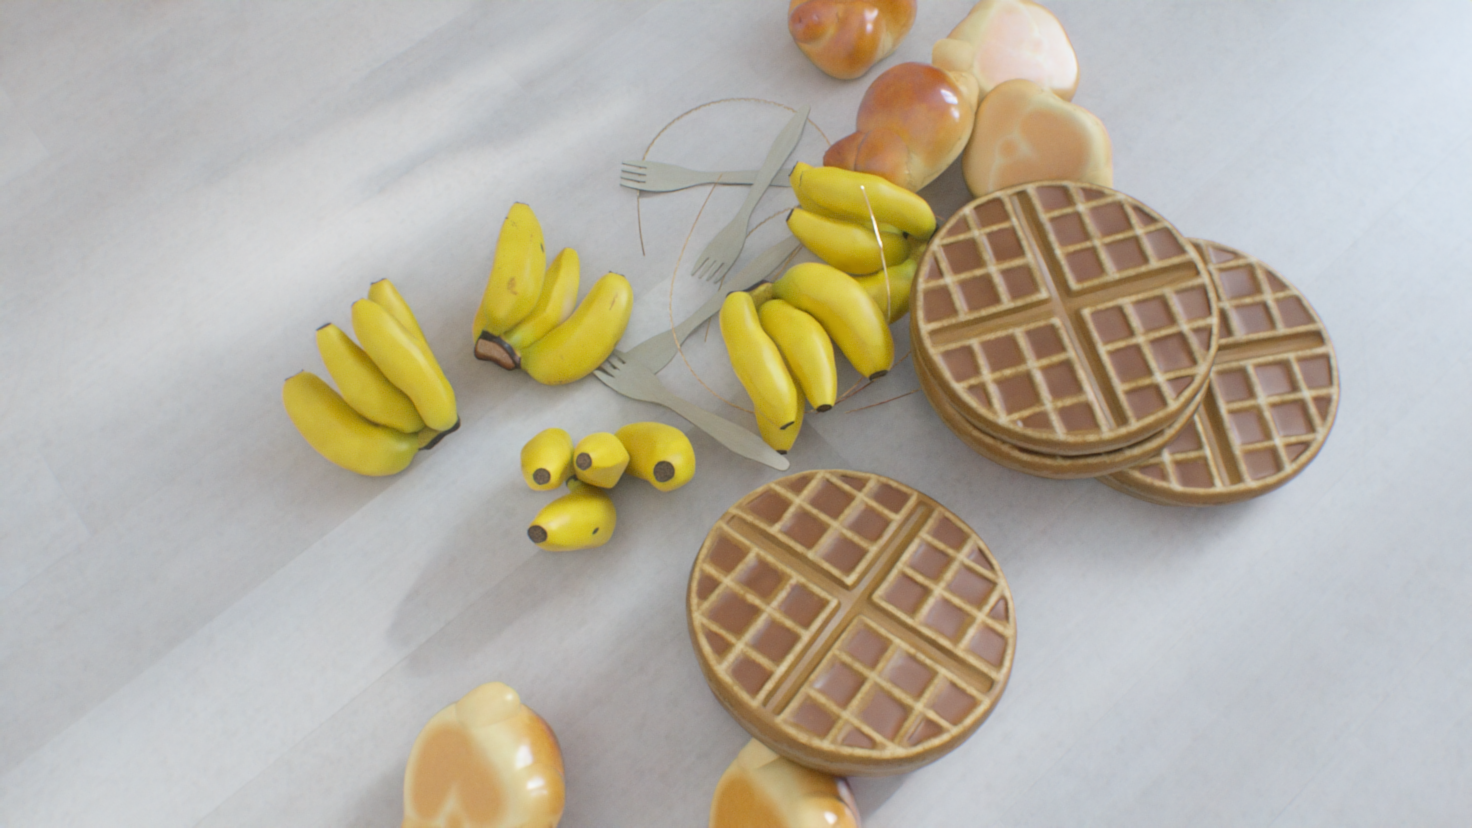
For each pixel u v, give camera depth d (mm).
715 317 727
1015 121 699
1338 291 714
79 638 655
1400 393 683
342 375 646
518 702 575
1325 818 584
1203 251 685
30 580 672
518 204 704
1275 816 586
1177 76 791
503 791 549
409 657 642
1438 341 696
